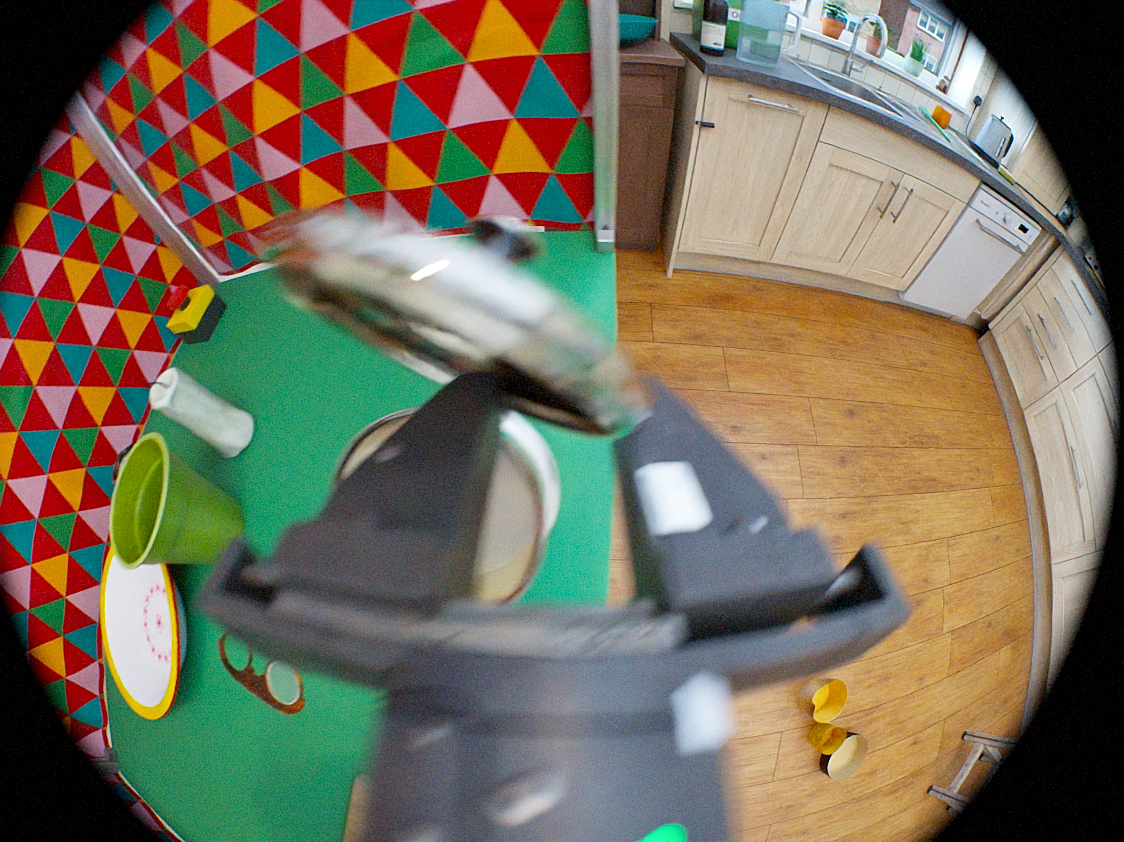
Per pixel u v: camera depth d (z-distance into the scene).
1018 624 0.576
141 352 0.342
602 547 0.251
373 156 0.309
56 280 0.168
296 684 0.215
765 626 0.061
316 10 0.150
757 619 0.058
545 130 0.285
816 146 0.786
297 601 0.056
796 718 0.741
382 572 0.055
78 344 0.226
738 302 1.391
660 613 0.058
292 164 0.301
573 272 0.361
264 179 0.312
